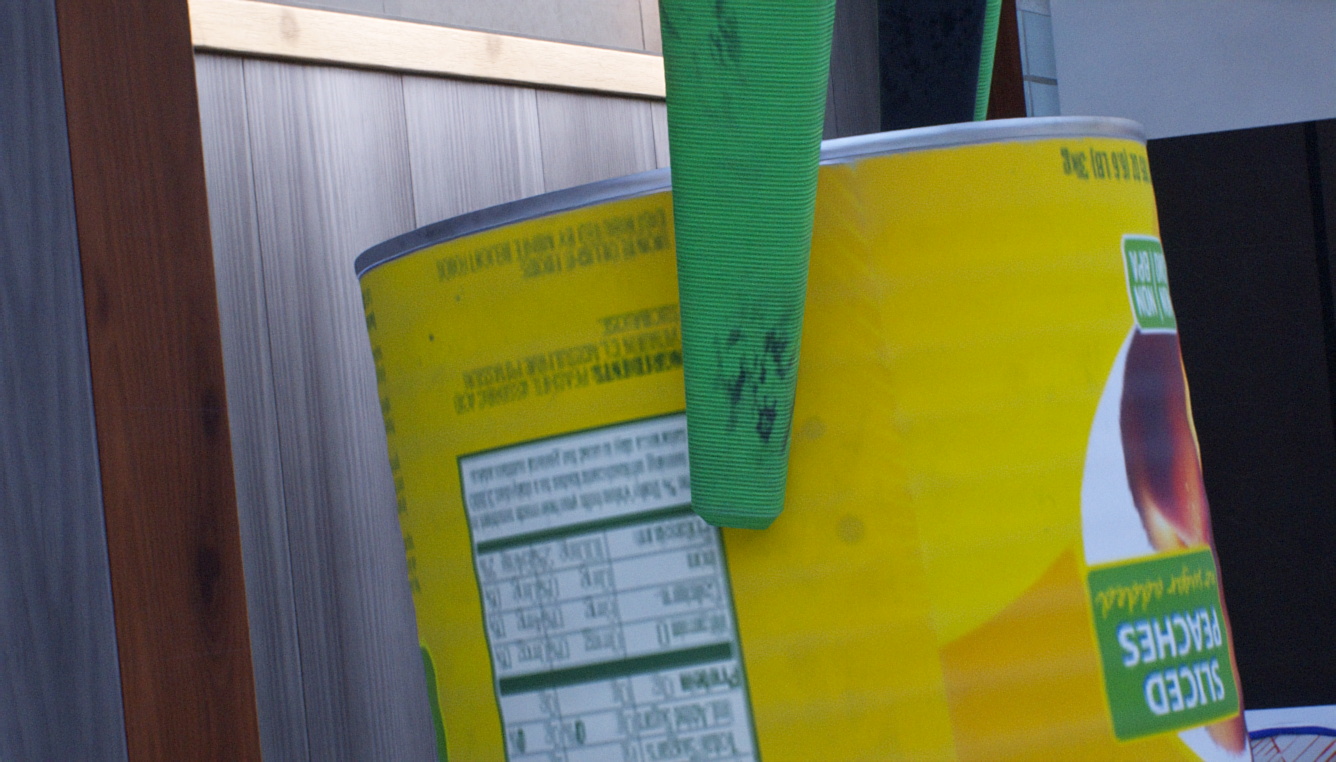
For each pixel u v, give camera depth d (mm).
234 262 1802
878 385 329
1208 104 2848
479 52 2081
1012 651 330
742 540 328
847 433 328
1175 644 341
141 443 1310
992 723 328
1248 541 2847
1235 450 2849
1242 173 2841
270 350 1830
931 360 330
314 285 1879
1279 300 2834
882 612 327
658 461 330
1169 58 2857
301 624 1832
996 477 331
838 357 328
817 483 328
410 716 1936
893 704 327
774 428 320
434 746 1959
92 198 1294
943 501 329
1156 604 340
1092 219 343
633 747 331
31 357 1246
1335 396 2821
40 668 1234
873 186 330
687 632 329
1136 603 338
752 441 321
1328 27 2815
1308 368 2828
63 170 1277
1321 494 2827
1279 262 2833
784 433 321
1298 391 2831
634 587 331
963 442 330
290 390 1844
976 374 332
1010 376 333
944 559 329
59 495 1255
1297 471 2833
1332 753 417
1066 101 2886
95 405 1283
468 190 2065
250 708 1366
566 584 335
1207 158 2849
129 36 1328
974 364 332
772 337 318
